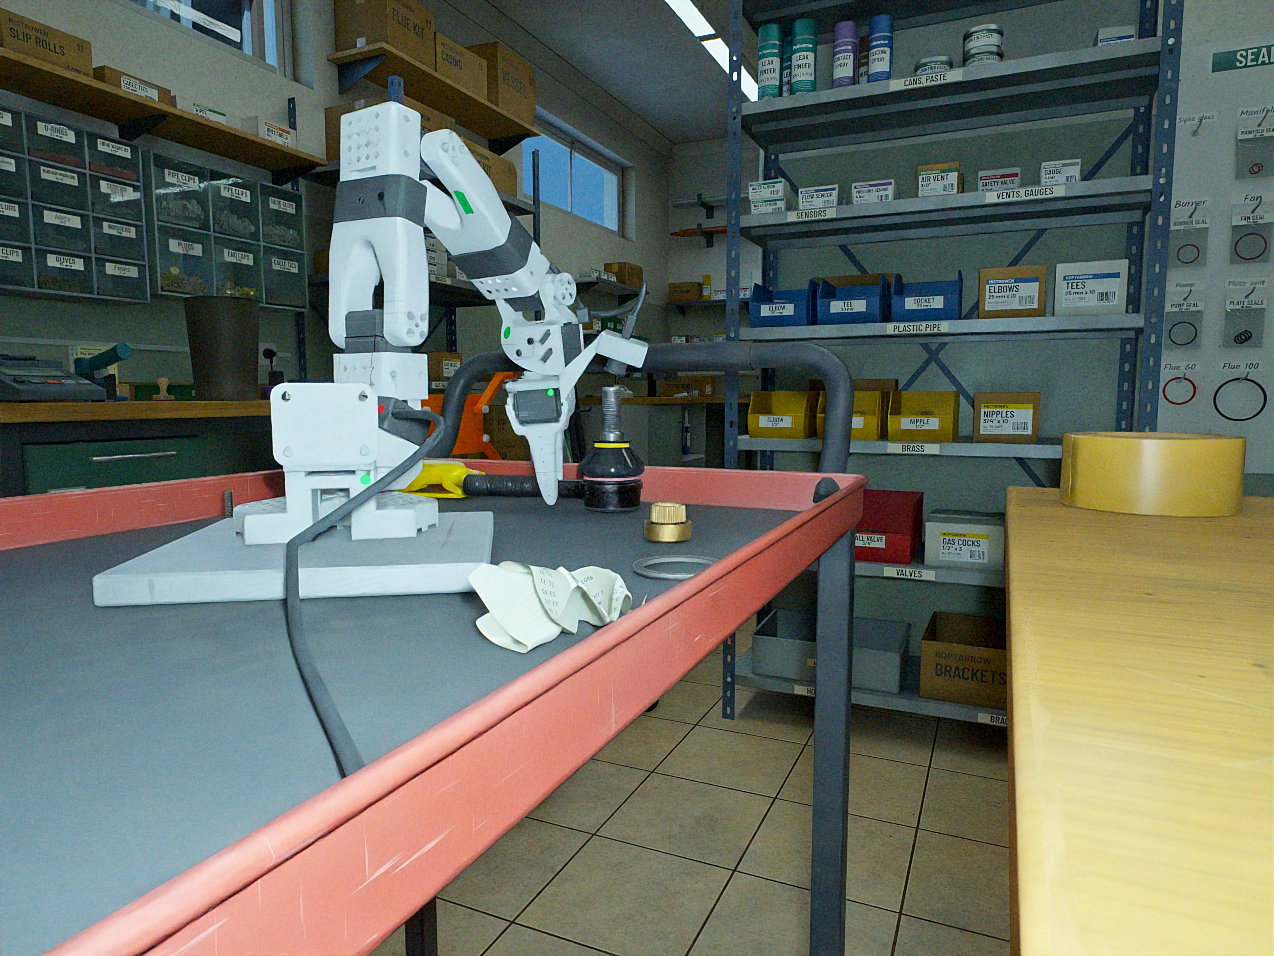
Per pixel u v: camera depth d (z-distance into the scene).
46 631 0.316
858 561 2.040
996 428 1.884
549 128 4.884
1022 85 1.919
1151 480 0.491
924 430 1.947
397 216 0.467
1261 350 1.932
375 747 0.211
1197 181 1.954
